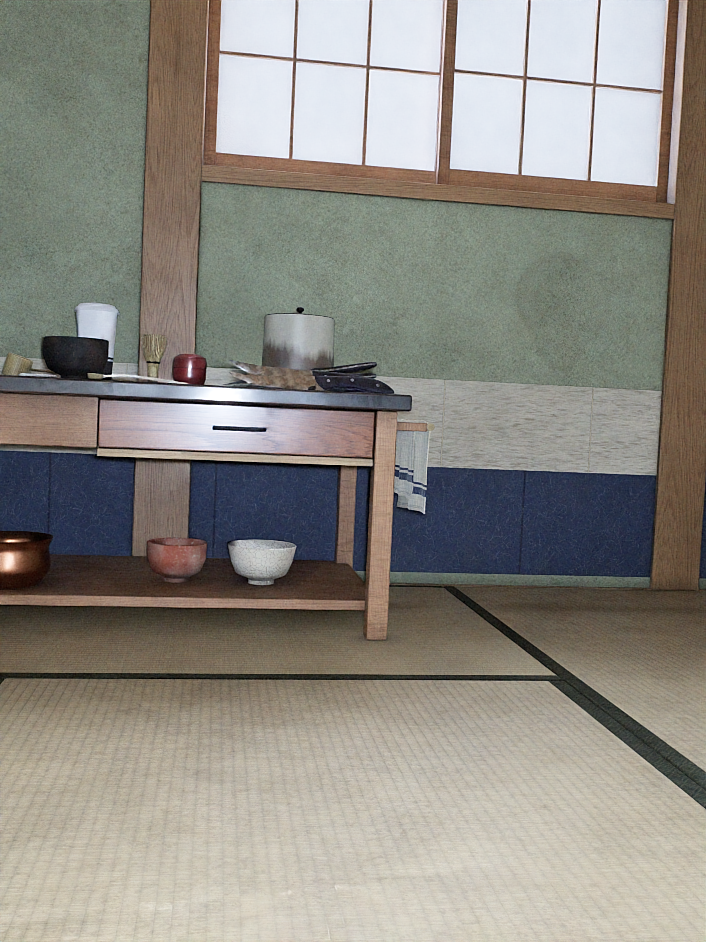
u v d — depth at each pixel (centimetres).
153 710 133.8
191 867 88.3
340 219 238.0
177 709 134.7
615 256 248.9
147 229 230.2
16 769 110.0
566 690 153.4
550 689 153.7
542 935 79.2
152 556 191.9
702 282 251.5
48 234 228.1
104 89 228.0
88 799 102.5
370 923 79.9
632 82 252.2
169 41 228.4
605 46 250.5
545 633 195.3
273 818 99.8
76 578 193.7
